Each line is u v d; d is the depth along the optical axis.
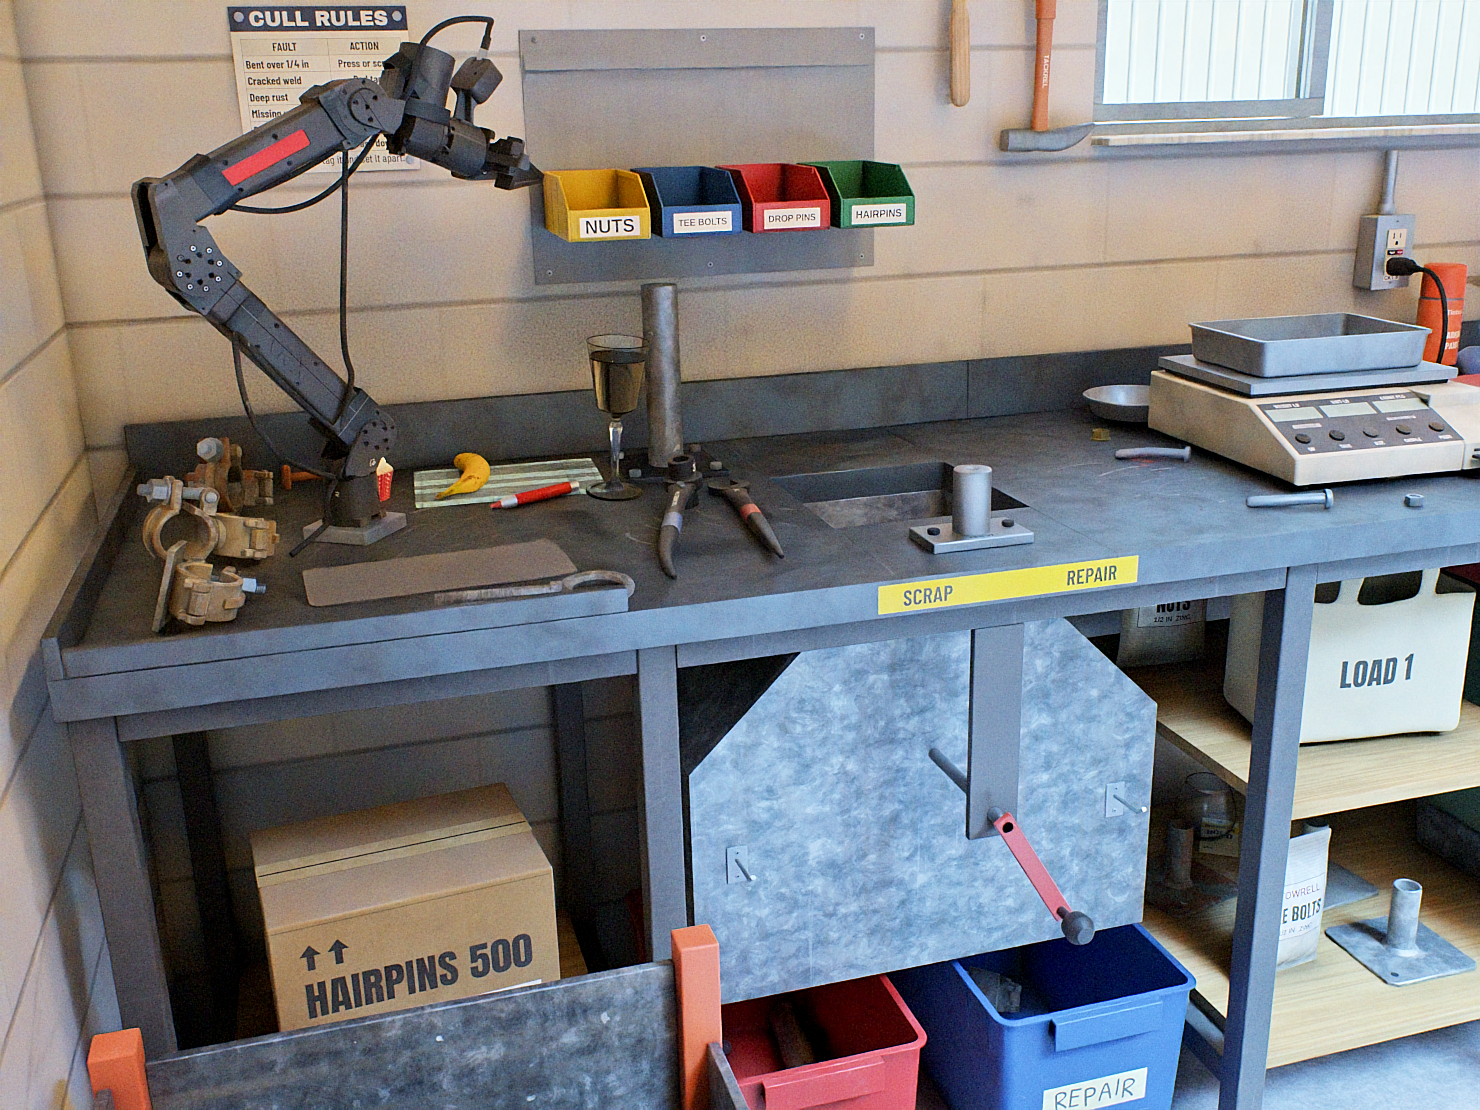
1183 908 2.155
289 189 1.828
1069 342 2.212
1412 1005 1.922
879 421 2.142
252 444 1.891
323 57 1.793
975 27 2.027
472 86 1.606
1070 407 2.229
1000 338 2.176
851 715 1.696
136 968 1.355
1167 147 2.166
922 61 2.019
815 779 1.707
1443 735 1.920
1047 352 2.206
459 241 1.907
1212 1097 2.022
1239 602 1.937
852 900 1.772
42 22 1.698
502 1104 1.384
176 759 1.936
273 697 1.320
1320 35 2.266
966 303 2.143
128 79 1.741
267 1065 1.301
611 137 1.923
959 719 1.742
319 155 1.512
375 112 1.523
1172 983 1.880
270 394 1.893
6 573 1.347
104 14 1.714
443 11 1.821
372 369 1.922
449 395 1.961
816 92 1.986
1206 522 1.618
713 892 1.711
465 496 1.790
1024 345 2.191
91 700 1.252
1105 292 2.205
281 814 2.062
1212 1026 1.921
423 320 1.923
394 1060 1.337
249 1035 1.920
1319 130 2.195
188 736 1.931
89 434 1.843
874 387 2.124
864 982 1.918
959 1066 1.937
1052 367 2.200
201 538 1.520
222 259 1.455
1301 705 1.673
